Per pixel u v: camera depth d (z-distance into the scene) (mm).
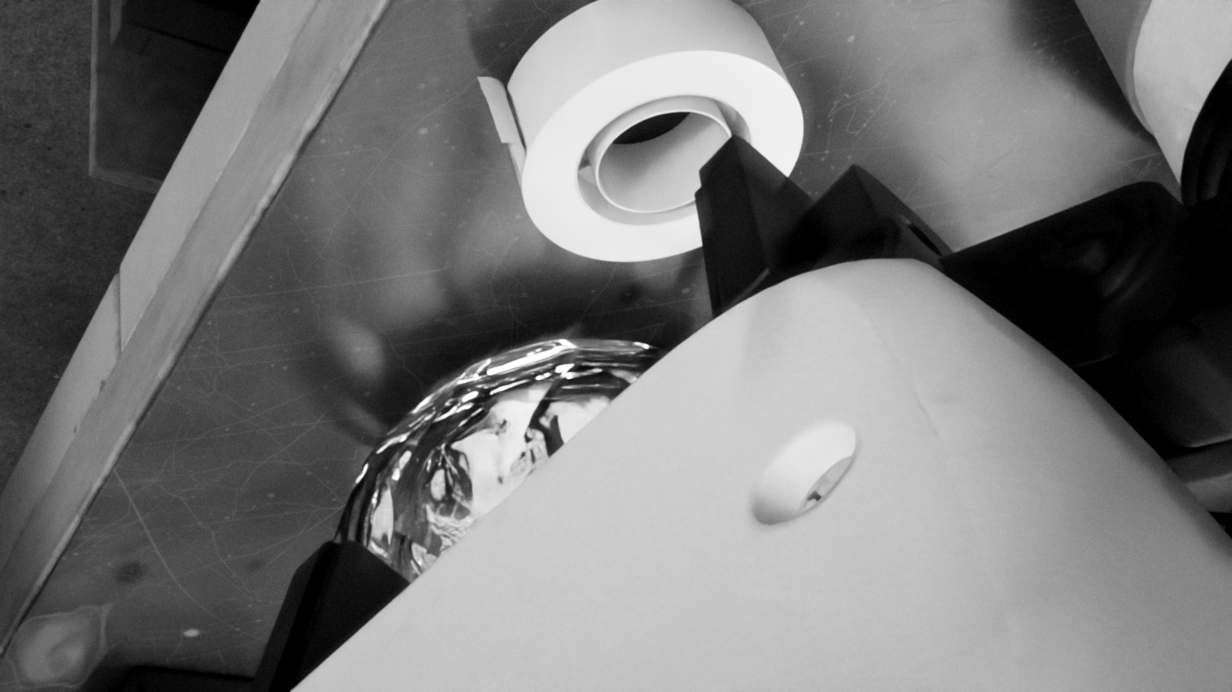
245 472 353
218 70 932
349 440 351
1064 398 60
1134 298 82
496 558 77
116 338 370
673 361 79
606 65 264
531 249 317
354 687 79
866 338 64
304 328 322
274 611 397
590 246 290
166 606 388
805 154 313
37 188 1319
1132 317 82
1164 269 82
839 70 298
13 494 425
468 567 80
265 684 139
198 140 350
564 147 272
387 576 163
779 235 125
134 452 342
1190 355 80
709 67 265
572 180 278
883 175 321
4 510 431
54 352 1462
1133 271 83
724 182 138
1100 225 87
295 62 301
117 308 377
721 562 58
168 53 917
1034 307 90
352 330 325
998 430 54
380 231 306
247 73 331
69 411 391
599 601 64
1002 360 60
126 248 1384
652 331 342
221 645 406
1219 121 179
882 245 108
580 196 281
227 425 340
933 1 291
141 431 337
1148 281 82
